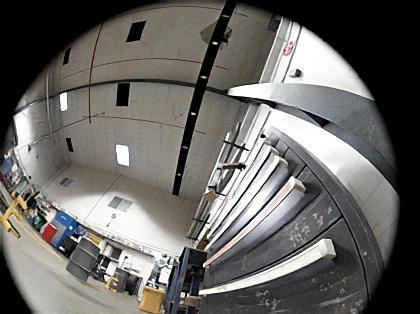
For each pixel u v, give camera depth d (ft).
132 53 11.009
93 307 1.663
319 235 0.642
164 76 14.379
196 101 10.498
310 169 0.865
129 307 3.764
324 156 2.029
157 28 7.403
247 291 1.133
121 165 29.289
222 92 12.172
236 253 1.749
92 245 5.688
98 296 3.039
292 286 0.658
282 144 1.365
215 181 3.380
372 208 0.734
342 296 0.249
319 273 0.498
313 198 0.775
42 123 13.151
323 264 0.500
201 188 28.084
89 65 10.463
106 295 4.088
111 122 21.457
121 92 13.426
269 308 0.733
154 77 14.592
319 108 1.193
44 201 17.254
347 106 0.636
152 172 28.486
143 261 18.996
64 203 20.216
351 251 0.334
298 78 2.671
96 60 10.175
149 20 5.700
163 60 12.335
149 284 8.107
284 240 0.969
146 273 17.795
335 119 0.932
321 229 0.624
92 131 22.341
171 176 27.844
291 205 1.022
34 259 1.381
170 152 24.042
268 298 0.814
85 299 1.859
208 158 23.110
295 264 0.635
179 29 7.750
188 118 11.797
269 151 1.438
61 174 24.965
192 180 27.325
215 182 3.269
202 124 19.153
